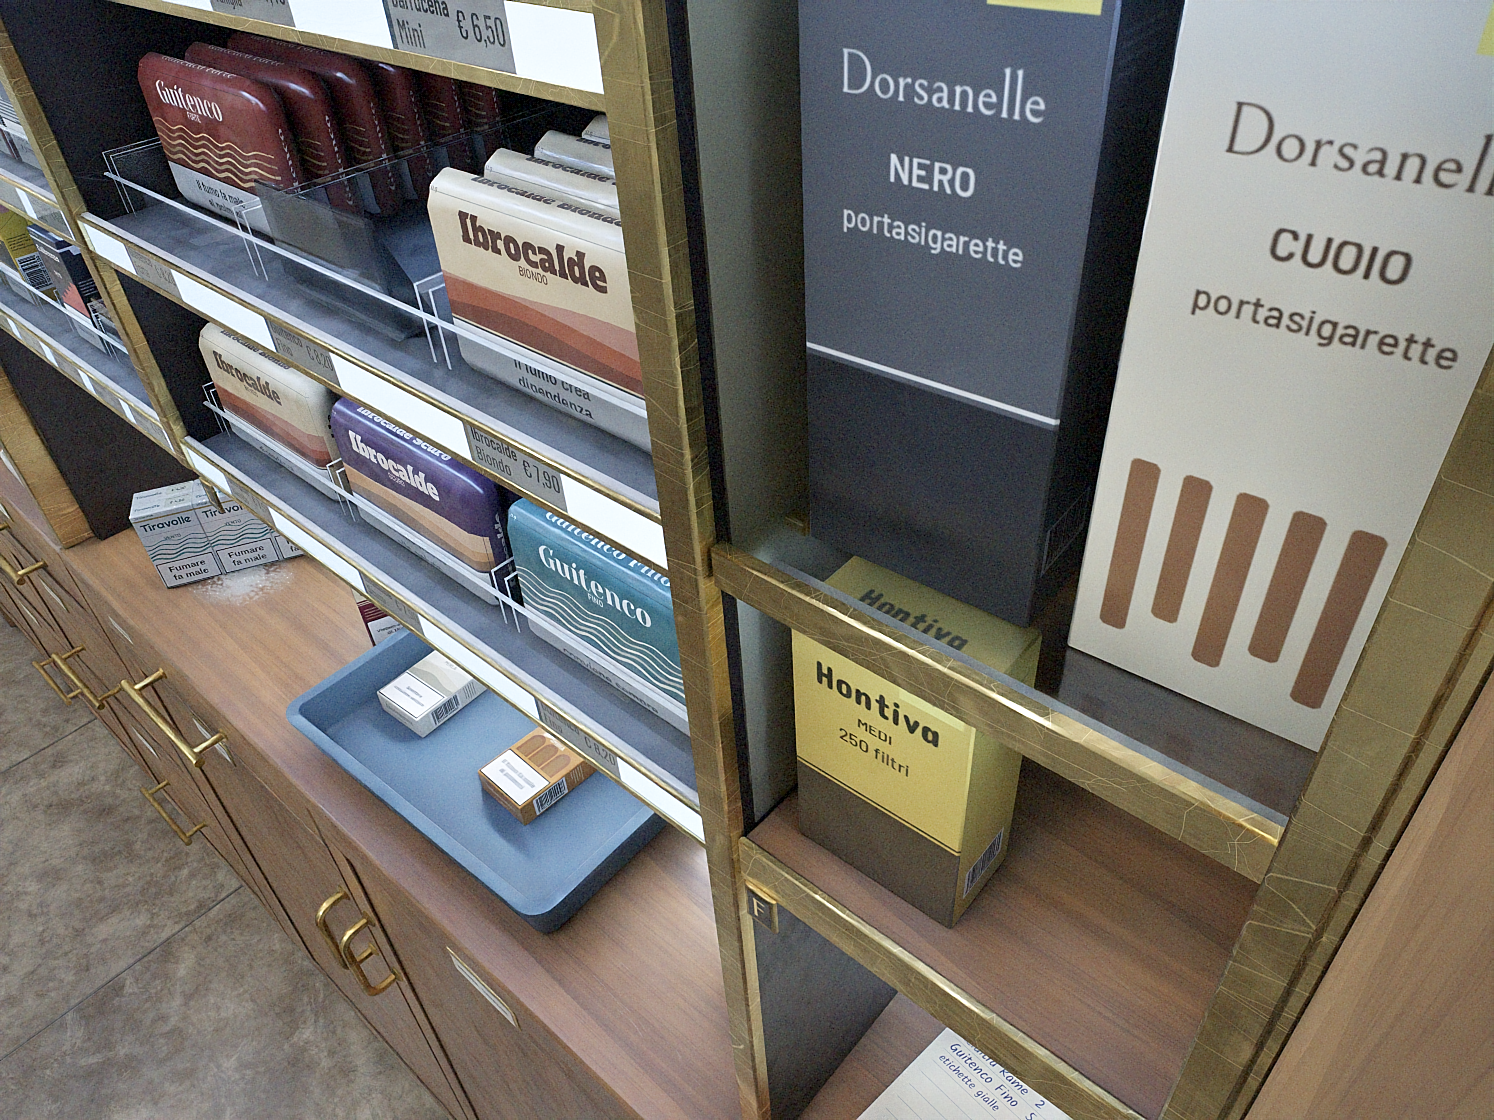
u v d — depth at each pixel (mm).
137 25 557
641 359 284
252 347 592
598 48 235
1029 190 219
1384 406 198
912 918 381
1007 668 314
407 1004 1070
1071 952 367
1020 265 229
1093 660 478
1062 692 464
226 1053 1565
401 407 413
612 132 246
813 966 535
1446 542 141
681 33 236
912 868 371
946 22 211
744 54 252
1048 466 253
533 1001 679
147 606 1015
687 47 239
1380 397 197
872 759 352
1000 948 370
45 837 1897
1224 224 199
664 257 258
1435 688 153
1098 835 405
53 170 552
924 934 375
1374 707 161
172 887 1800
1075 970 362
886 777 352
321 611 996
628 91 236
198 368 653
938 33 213
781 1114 589
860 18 223
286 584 1031
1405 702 157
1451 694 152
